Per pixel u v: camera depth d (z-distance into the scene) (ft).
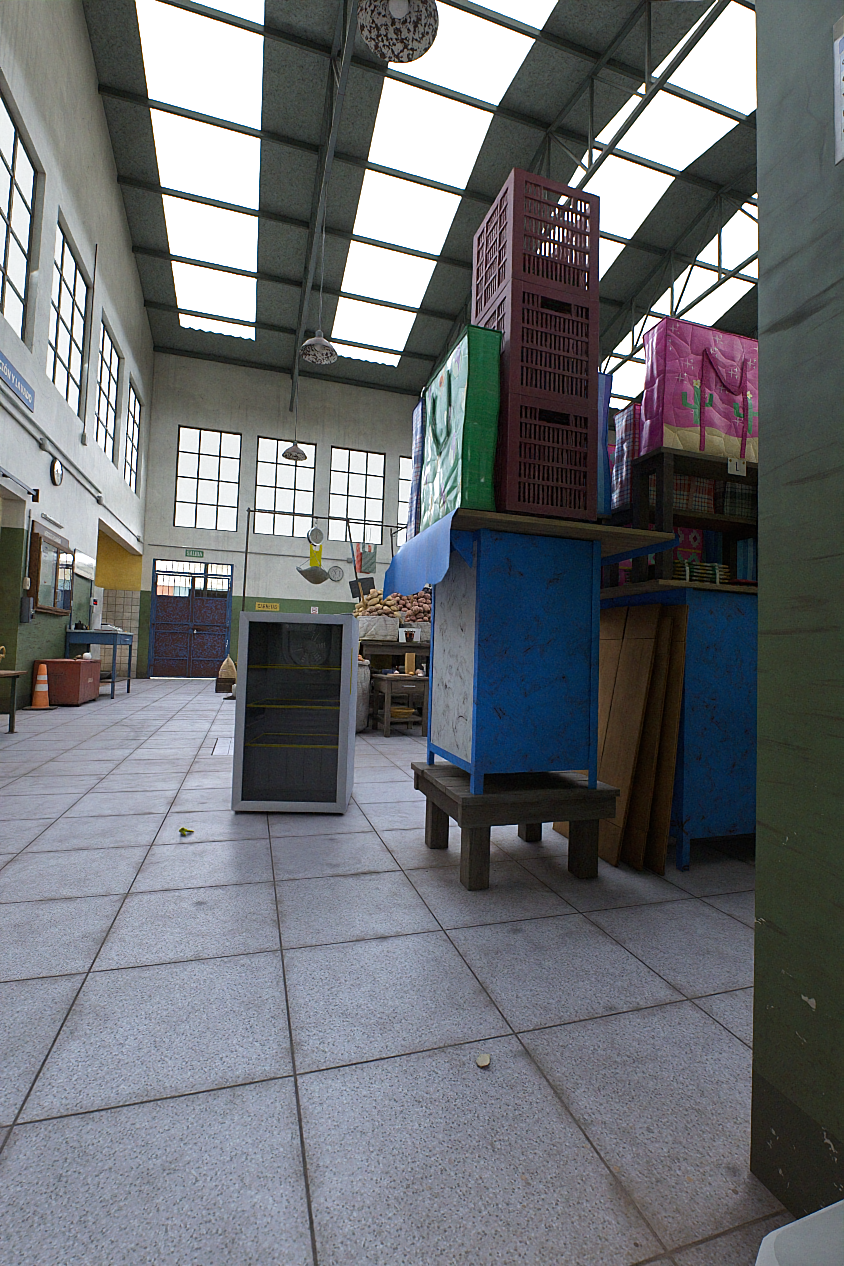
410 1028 3.380
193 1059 3.059
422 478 6.267
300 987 3.759
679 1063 3.143
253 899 5.063
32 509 18.663
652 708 6.272
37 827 6.803
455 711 5.963
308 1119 2.690
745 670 6.422
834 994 2.164
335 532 41.863
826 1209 1.420
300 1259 2.055
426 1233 2.166
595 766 5.768
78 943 4.204
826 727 2.248
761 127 2.657
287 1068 3.019
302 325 31.739
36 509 19.006
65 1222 2.152
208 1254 2.059
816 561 2.319
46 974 3.792
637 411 6.740
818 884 2.248
